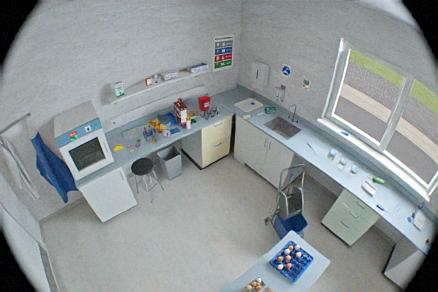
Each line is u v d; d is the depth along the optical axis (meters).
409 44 1.242
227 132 3.266
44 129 1.875
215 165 3.547
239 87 3.730
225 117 3.028
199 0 2.354
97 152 2.287
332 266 2.140
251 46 3.103
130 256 2.246
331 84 2.356
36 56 1.388
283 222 2.599
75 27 1.560
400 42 1.329
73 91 1.960
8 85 1.250
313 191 3.135
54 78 1.697
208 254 2.369
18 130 1.581
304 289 1.289
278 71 2.934
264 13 2.593
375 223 2.414
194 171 3.430
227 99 3.423
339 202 2.202
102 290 1.802
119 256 2.220
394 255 1.874
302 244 1.617
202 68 2.829
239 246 2.463
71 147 1.763
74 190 2.536
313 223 2.687
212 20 2.683
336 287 1.893
